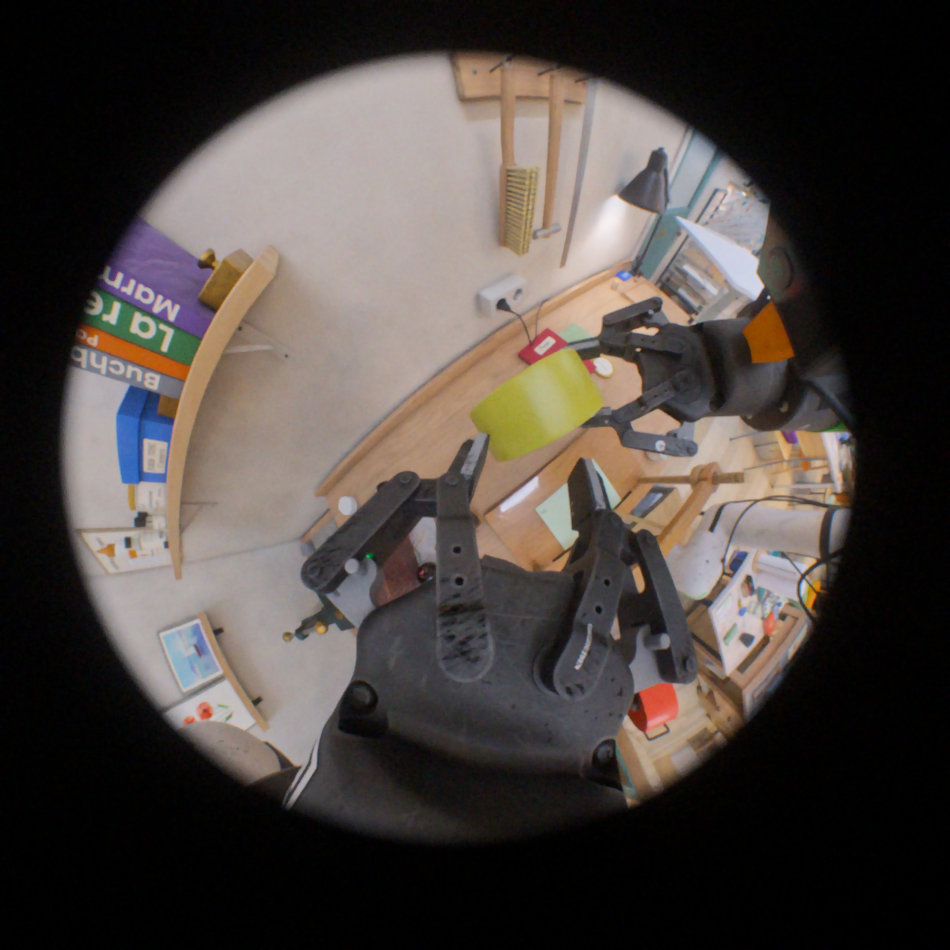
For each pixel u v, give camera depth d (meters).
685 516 0.171
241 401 0.217
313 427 0.408
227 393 0.186
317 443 0.462
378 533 0.058
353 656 0.606
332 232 0.128
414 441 0.593
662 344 0.079
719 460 0.835
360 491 0.616
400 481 0.072
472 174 0.121
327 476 0.624
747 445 0.703
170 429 0.075
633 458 0.396
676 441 0.081
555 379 0.101
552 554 0.417
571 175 0.130
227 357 0.152
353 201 0.106
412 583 0.454
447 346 0.489
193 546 0.268
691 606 0.691
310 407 0.357
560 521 0.422
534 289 0.448
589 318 0.513
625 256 0.442
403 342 0.389
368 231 0.153
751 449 0.676
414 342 0.409
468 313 0.420
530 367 0.103
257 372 0.210
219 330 0.064
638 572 0.181
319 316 0.222
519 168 0.095
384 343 0.360
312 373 0.298
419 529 0.549
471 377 0.581
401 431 0.609
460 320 0.428
